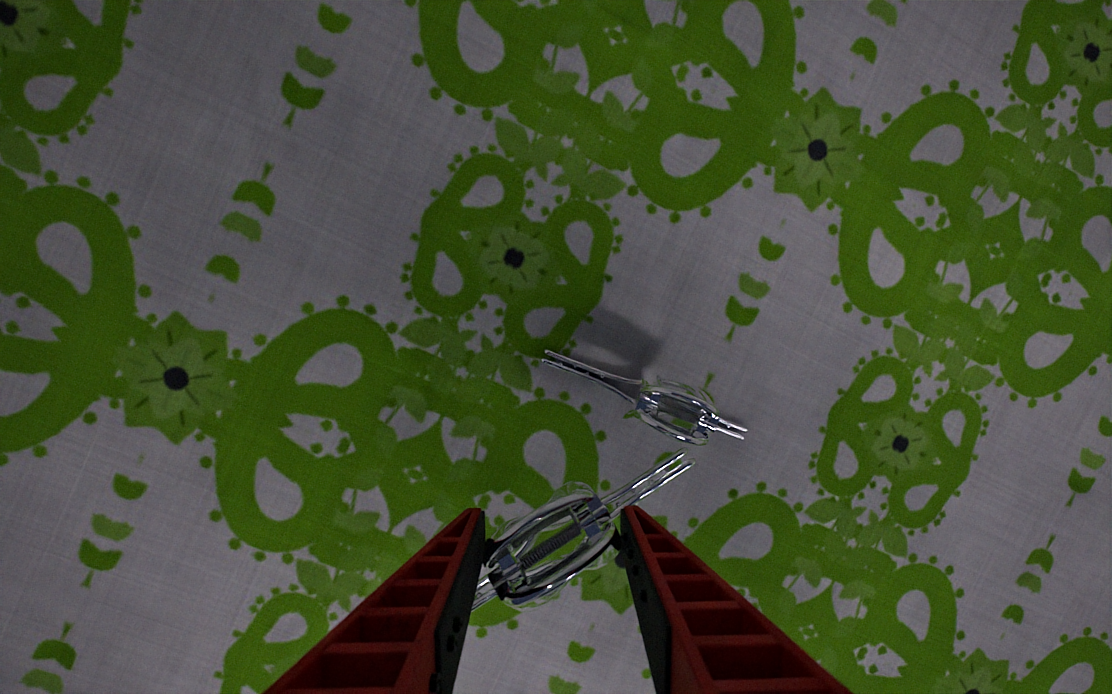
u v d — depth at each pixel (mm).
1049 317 290
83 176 226
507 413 258
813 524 284
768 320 270
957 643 302
